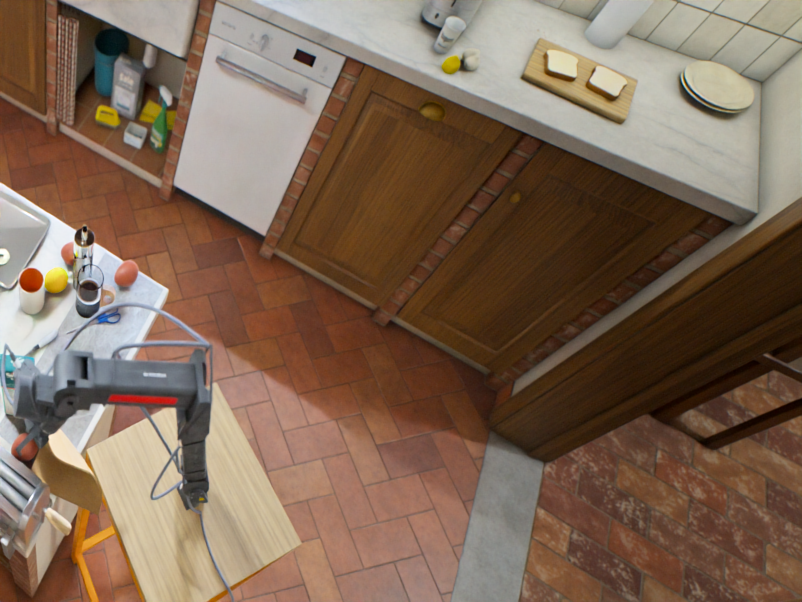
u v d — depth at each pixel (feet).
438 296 6.989
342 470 6.985
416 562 6.489
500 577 6.391
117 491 3.820
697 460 6.885
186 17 6.628
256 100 6.871
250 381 7.550
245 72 6.560
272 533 3.665
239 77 6.821
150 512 3.751
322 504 6.814
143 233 8.694
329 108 6.393
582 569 6.400
